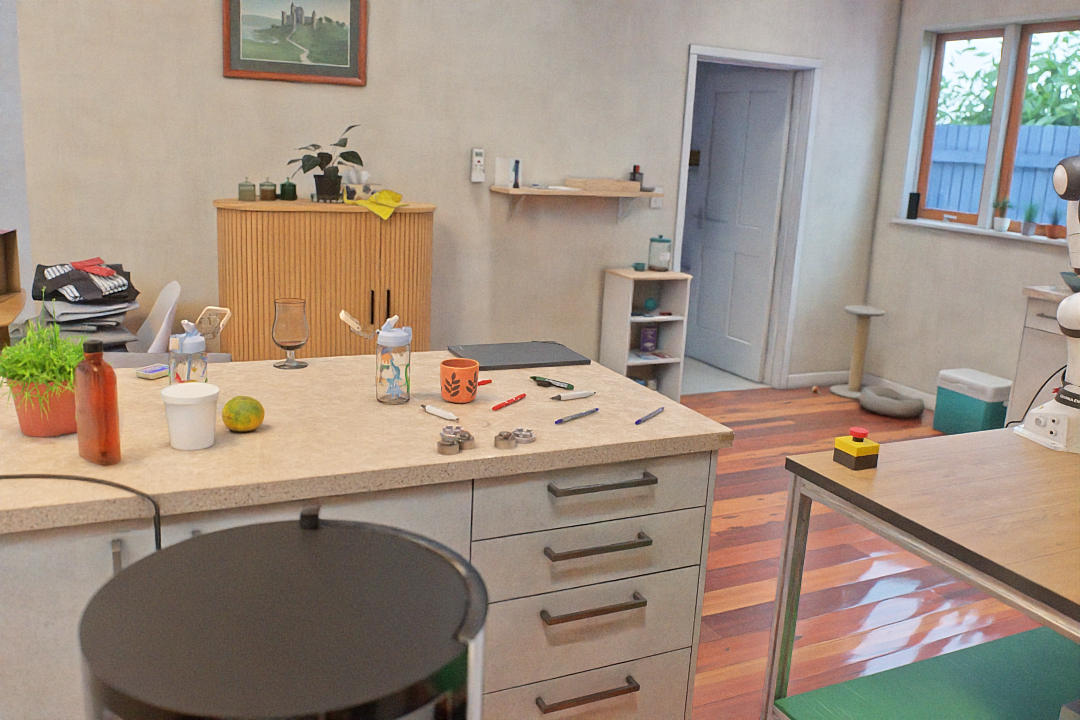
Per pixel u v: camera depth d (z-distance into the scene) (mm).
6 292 3816
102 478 1503
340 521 1251
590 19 4746
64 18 3728
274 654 924
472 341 4862
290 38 4116
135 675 874
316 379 2173
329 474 1584
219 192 4146
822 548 3524
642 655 2013
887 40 5635
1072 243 2155
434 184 4580
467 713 985
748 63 5320
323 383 2142
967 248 5287
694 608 2049
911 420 5324
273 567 1109
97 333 3555
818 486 1959
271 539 1184
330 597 1045
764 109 5793
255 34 4048
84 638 931
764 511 3861
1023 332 4590
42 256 3888
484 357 2423
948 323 5436
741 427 5020
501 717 1883
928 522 1704
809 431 5011
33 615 1437
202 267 4186
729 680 2610
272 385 2102
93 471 1531
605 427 1924
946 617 3029
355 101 4321
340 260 4000
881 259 5888
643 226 5163
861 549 3531
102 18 3788
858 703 2130
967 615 3049
